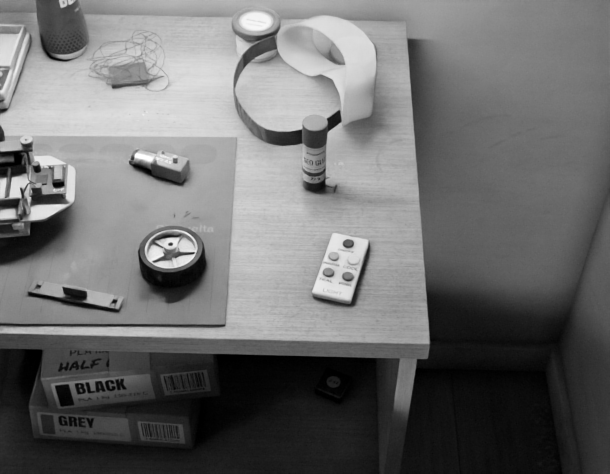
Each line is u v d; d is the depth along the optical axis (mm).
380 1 1322
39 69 1238
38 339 970
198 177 1109
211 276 1013
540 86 1419
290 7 1332
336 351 974
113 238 1046
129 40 1217
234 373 1385
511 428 1808
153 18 1313
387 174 1119
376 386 1374
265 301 995
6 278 1008
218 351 978
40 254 1030
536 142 1495
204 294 997
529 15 1333
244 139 1156
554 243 1654
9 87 1182
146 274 998
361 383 1376
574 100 1436
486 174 1545
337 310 988
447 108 1452
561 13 1330
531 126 1473
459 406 1838
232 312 985
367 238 1054
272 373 1385
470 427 1808
